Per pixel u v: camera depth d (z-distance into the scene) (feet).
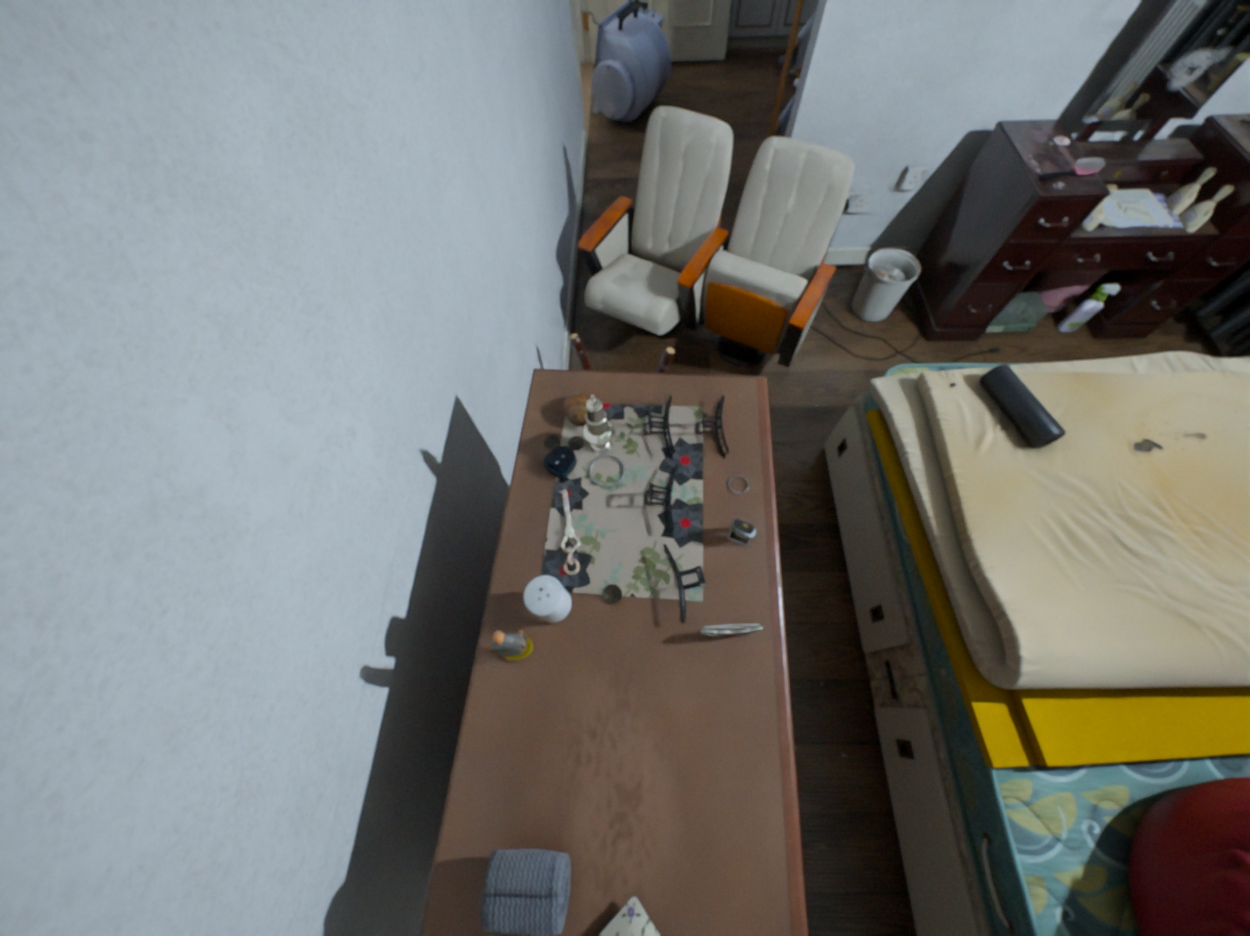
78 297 0.963
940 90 5.686
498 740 1.825
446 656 2.752
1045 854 3.058
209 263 1.255
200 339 1.229
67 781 0.939
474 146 3.268
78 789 0.958
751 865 1.633
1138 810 3.140
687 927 1.565
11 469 0.859
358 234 1.919
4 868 0.846
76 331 0.959
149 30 1.105
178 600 1.166
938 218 7.187
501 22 3.925
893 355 7.016
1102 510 3.580
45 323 0.909
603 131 9.912
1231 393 3.947
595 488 2.292
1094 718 3.227
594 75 9.334
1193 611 3.121
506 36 4.070
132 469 1.063
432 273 2.598
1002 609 3.178
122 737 1.039
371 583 1.996
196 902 1.208
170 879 1.142
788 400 6.743
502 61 3.947
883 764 4.746
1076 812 3.150
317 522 1.667
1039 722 3.226
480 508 3.345
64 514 0.937
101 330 1.003
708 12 10.273
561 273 6.813
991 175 5.818
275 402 1.479
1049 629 3.067
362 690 1.928
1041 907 2.947
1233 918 2.362
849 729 4.892
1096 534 3.496
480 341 3.366
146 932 1.087
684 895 1.602
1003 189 5.627
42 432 0.904
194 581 1.208
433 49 2.627
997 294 6.343
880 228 7.345
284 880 1.504
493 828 1.701
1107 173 5.838
